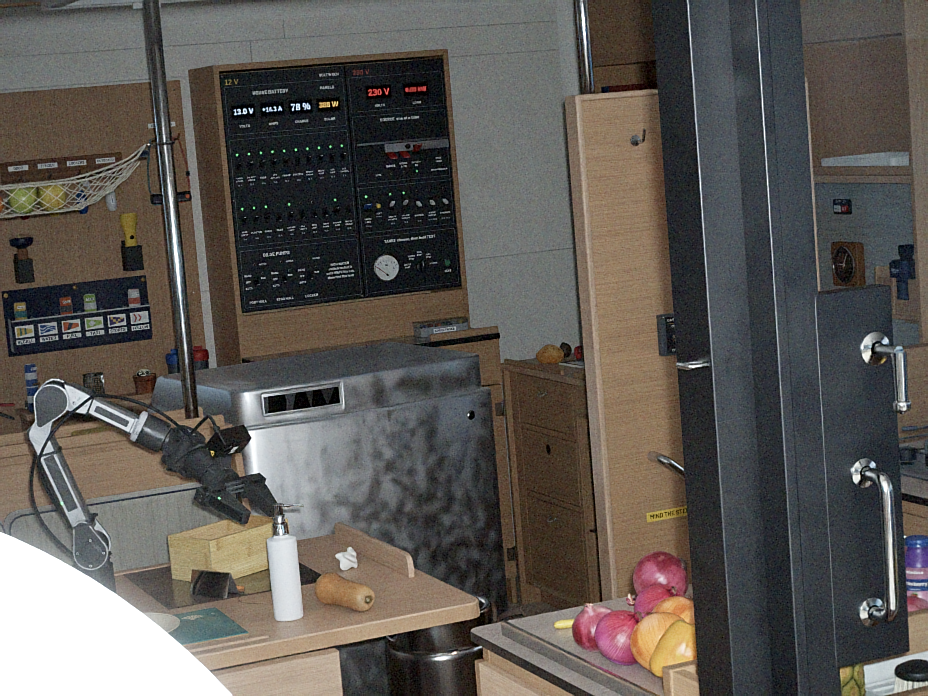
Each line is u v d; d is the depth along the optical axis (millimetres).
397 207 6307
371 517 4953
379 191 6277
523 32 6748
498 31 6709
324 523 4897
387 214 6295
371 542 3807
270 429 4823
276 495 4843
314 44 6442
